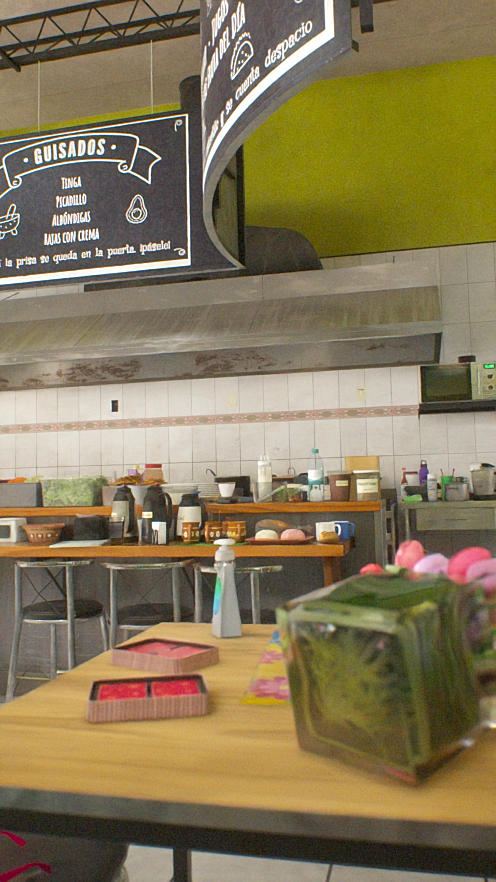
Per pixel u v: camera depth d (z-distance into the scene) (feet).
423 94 18.140
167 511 11.213
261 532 9.898
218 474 18.722
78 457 19.675
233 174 12.989
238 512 10.949
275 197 18.873
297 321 15.997
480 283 17.495
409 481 17.048
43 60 16.248
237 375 18.612
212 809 2.007
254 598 8.678
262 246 17.679
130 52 17.375
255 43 7.931
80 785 2.144
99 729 2.653
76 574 11.603
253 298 17.608
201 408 18.946
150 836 2.197
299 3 7.240
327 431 18.134
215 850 2.148
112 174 13.990
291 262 17.482
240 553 9.692
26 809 2.137
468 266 17.587
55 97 19.281
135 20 16.175
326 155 18.626
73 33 16.518
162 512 10.647
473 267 17.558
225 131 8.696
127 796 2.067
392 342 17.877
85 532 11.199
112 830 2.227
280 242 17.579
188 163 13.633
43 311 18.923
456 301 17.601
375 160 18.318
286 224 18.756
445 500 15.782
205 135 9.823
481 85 17.816
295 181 18.775
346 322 15.515
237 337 15.849
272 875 6.098
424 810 1.922
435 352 16.749
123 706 2.743
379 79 18.429
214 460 18.771
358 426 17.962
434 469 17.468
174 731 2.614
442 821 1.864
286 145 18.895
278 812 1.964
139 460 19.256
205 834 2.158
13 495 11.923
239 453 18.627
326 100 18.721
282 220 18.788
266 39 7.724
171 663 3.420
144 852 6.542
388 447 17.757
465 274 17.592
